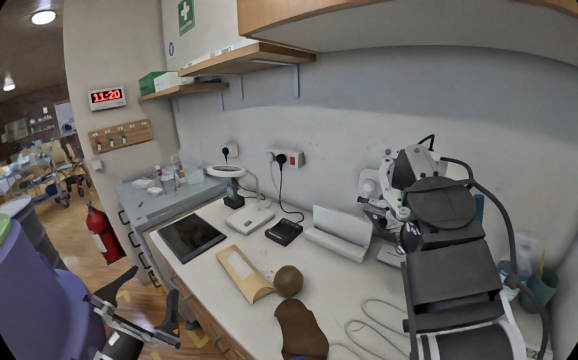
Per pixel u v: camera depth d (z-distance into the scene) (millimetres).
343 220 587
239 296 455
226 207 851
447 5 179
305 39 400
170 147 1403
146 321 1099
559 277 257
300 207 829
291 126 721
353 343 337
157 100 1252
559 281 232
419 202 170
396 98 475
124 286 1347
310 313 395
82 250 1665
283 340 350
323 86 592
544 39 157
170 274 850
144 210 798
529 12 115
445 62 376
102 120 1002
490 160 375
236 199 843
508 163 348
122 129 1102
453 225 144
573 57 146
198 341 1024
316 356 318
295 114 692
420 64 412
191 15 882
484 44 292
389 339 329
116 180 1138
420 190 176
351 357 311
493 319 108
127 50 1009
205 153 1217
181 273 516
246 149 934
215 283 490
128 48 1009
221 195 1015
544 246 310
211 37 841
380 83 487
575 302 155
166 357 896
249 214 758
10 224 401
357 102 544
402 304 403
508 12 140
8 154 3754
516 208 354
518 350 63
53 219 2150
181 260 552
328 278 498
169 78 768
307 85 625
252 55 441
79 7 684
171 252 594
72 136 5804
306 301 439
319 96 612
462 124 396
